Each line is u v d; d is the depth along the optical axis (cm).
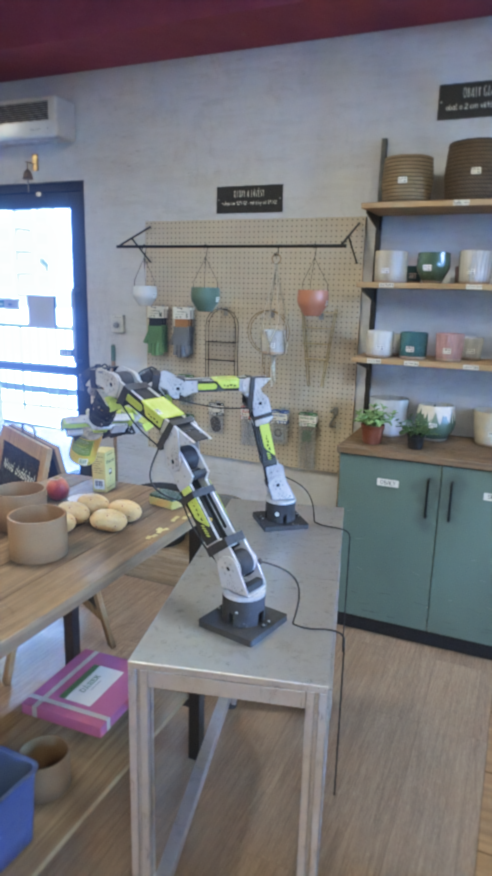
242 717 231.8
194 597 149.8
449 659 271.7
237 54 303.7
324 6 253.6
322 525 196.6
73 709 179.7
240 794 196.5
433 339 293.9
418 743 220.6
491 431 274.4
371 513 275.0
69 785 167.1
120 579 338.3
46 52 311.5
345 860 174.6
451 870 172.3
